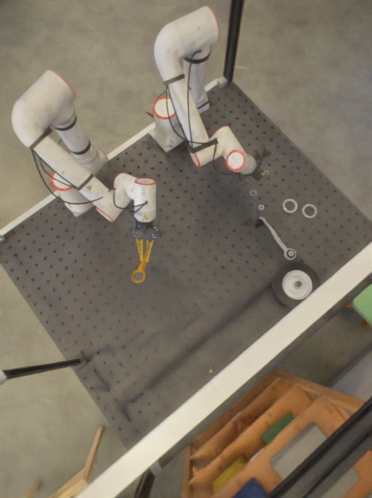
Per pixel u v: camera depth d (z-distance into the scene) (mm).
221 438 1802
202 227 1694
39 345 2373
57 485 2166
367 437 575
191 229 1692
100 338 1572
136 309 1601
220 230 1689
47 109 1147
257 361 590
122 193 1314
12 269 1660
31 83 2886
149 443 561
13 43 2987
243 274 1635
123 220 1707
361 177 2645
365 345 2347
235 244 1671
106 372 1536
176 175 1762
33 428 2247
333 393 1189
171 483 2161
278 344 596
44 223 1709
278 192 1733
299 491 556
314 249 1660
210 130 1823
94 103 2832
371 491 1186
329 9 3034
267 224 1668
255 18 3020
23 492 2159
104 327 1583
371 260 630
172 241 1691
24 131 1137
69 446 2219
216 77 2878
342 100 2811
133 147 1805
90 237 1688
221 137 1388
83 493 545
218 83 1866
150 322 1586
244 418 1824
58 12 3062
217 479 1459
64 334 1578
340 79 2859
